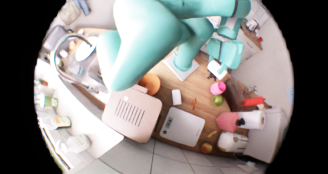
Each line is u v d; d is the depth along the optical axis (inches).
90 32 22.44
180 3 3.67
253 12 23.07
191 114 16.81
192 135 15.74
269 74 23.28
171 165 8.19
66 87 11.60
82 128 9.94
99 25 47.00
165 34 3.15
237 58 7.02
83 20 31.23
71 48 19.84
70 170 3.58
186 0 3.58
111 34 5.61
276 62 18.39
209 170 8.19
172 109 16.87
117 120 9.98
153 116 10.43
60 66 18.00
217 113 17.76
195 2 3.80
